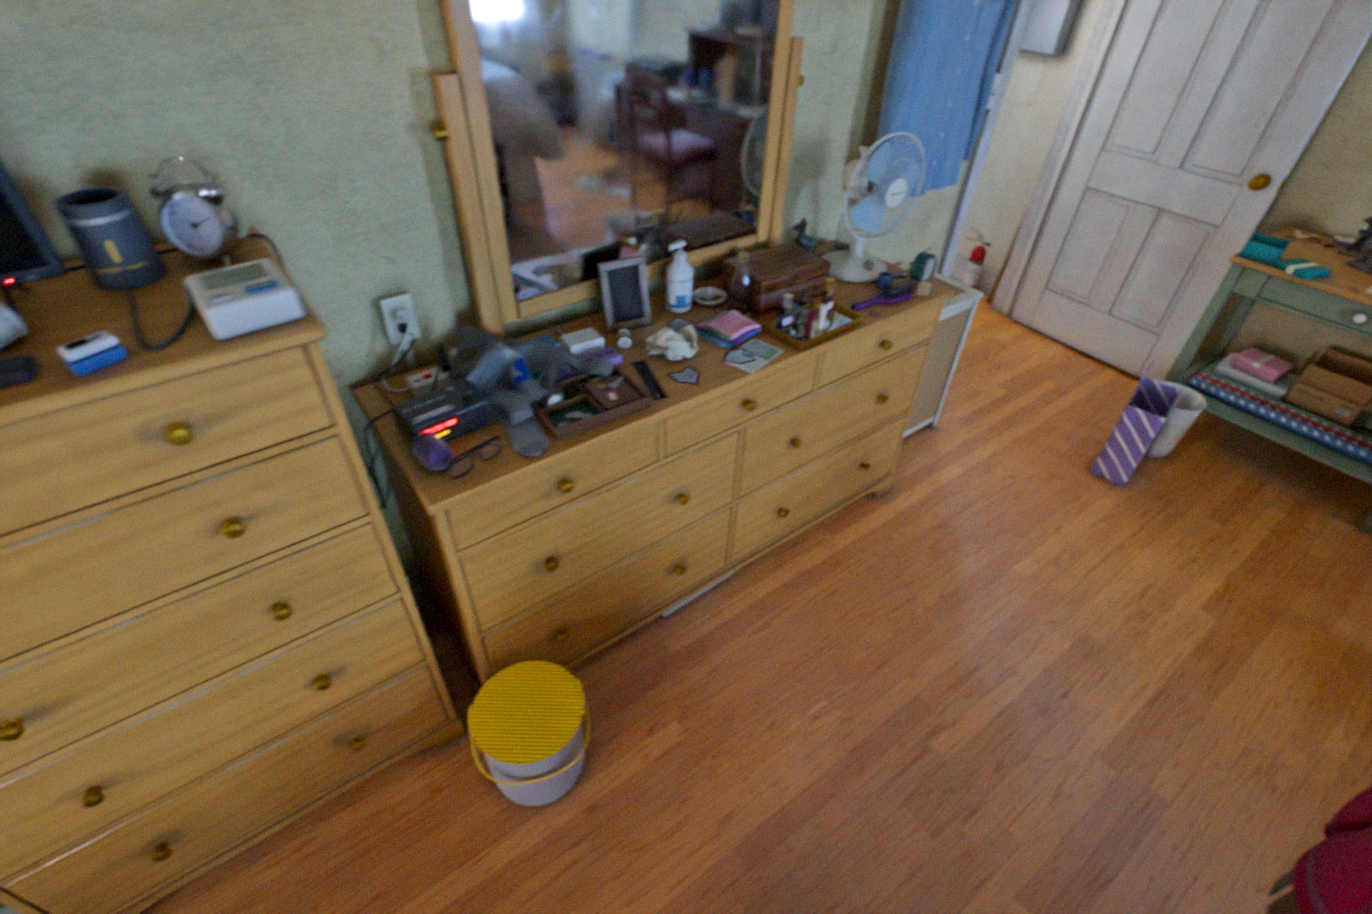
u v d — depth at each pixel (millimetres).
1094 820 1647
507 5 1303
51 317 992
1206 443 2828
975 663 1982
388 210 1441
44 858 1213
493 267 1570
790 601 2143
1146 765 1756
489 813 1629
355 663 1414
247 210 1289
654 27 1503
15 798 1115
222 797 1391
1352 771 1756
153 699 1171
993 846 1597
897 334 1992
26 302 1025
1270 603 2178
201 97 1161
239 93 1189
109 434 913
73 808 1192
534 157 1497
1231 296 2959
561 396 1515
